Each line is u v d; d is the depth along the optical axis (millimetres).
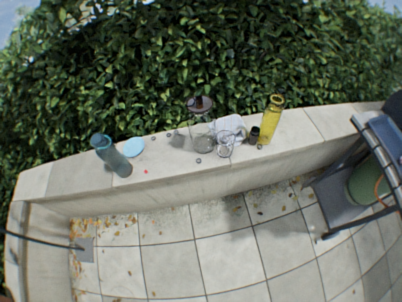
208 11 516
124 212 1105
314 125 763
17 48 324
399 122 293
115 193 790
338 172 1014
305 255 832
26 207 635
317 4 388
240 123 751
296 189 1113
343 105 841
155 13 469
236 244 953
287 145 698
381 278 494
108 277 833
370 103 857
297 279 748
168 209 1127
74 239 988
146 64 695
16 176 788
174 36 575
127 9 409
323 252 811
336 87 967
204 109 527
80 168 726
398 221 707
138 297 762
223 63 748
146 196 890
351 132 709
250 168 831
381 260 592
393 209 335
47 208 864
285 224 983
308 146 700
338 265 720
